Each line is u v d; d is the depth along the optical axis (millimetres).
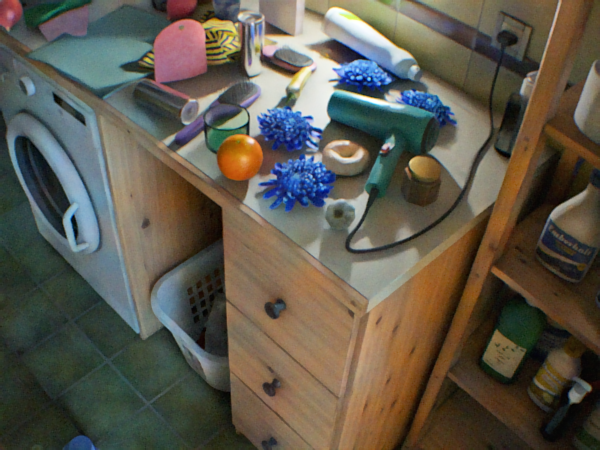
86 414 1912
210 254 1924
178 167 1185
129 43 1402
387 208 1120
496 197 1150
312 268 1050
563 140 903
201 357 1720
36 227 2317
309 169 1105
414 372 1487
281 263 1118
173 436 1882
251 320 1337
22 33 1452
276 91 1303
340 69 1332
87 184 1632
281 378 1390
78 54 1378
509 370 1408
